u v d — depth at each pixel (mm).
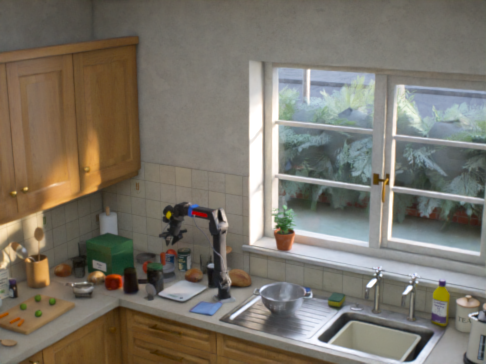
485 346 3109
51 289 4010
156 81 4223
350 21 3559
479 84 3498
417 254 3851
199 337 3731
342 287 3911
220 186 4155
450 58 3358
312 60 3707
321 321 3629
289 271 4054
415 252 3862
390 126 3774
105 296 3921
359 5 3518
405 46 3451
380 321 3650
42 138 3690
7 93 3459
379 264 3853
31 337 3472
